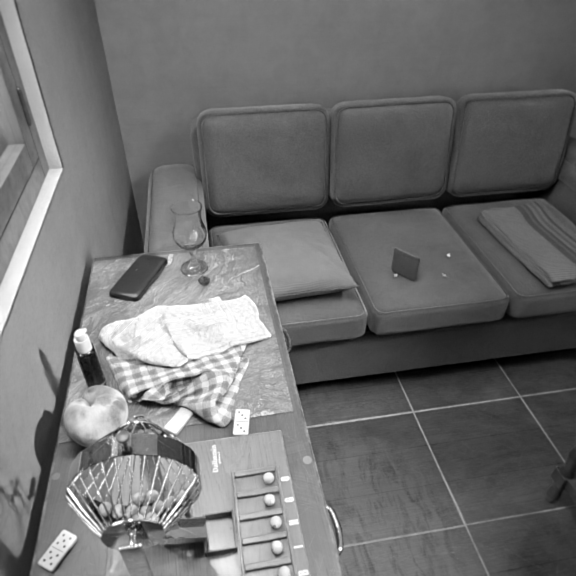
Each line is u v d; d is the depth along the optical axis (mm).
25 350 762
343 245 1926
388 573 1396
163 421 818
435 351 1826
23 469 708
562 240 1859
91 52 1538
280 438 777
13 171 874
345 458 1675
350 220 2031
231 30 1806
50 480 740
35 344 807
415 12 1872
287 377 894
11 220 842
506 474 1630
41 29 1030
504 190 2101
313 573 640
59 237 1000
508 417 1804
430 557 1429
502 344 1866
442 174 2006
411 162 1943
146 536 515
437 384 1922
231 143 1800
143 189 2128
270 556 641
